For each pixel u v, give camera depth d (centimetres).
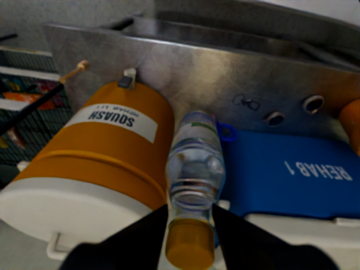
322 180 39.0
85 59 40.7
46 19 101.6
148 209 24.0
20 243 55.5
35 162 23.5
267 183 37.0
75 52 39.7
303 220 31.2
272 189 35.8
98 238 27.6
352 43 99.7
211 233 10.4
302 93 43.1
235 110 48.0
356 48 101.3
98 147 24.9
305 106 44.0
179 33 83.6
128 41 37.4
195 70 40.9
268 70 39.8
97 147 24.8
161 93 45.8
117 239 7.3
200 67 40.4
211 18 96.1
